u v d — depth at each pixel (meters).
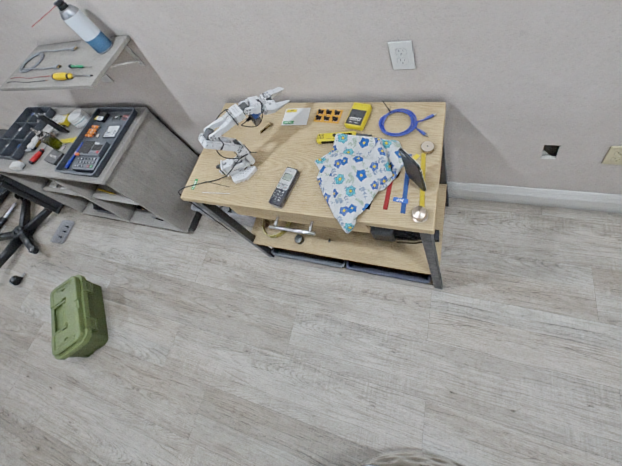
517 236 1.592
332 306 1.676
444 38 1.019
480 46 1.010
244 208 1.248
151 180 1.848
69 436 1.723
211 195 1.301
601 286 1.399
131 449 1.605
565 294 1.421
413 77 1.180
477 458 1.243
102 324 1.967
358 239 1.568
